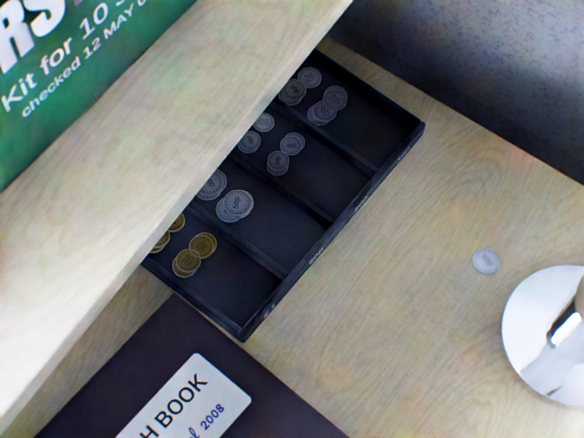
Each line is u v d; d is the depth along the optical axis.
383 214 1.039
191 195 0.627
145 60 0.646
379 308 1.001
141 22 0.612
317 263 1.017
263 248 1.016
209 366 0.952
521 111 1.116
